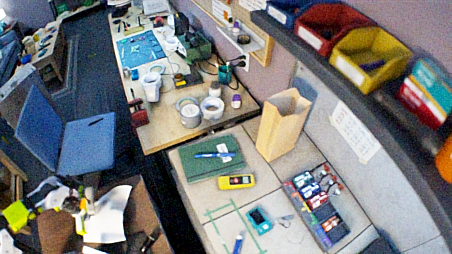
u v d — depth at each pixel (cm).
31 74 136.3
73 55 288.4
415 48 39.4
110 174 170.0
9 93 122.9
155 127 114.7
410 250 53.9
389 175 59.3
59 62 258.3
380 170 62.6
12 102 128.4
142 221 88.5
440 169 29.0
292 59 86.6
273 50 95.6
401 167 32.9
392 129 34.8
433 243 44.3
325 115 80.1
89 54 286.6
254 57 106.3
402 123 33.6
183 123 113.2
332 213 71.7
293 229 71.6
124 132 206.0
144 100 125.7
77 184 65.3
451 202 25.5
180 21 148.3
